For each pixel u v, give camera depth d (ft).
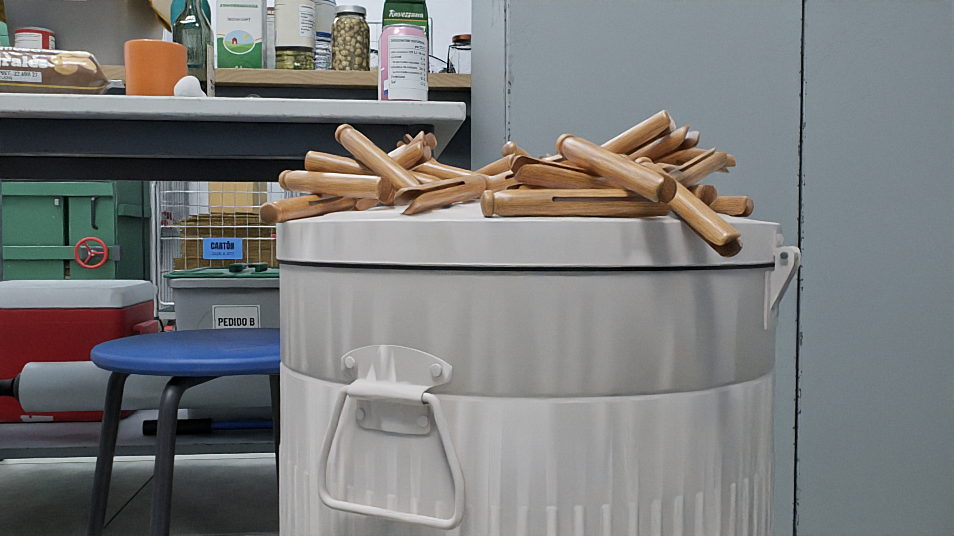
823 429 4.161
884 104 4.131
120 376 3.685
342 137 1.860
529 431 1.443
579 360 1.442
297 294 1.678
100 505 3.724
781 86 4.073
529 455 1.444
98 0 6.215
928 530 4.239
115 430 3.720
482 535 1.458
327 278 1.588
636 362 1.463
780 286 1.667
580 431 1.447
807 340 4.135
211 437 5.863
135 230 16.507
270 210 1.675
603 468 1.455
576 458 1.448
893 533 4.220
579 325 1.440
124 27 6.309
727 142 4.055
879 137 4.135
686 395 1.506
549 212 1.450
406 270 1.482
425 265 1.461
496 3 4.244
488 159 4.570
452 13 18.057
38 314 6.236
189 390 5.794
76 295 6.259
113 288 6.321
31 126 3.337
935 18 4.143
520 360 1.439
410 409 1.483
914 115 4.150
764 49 4.057
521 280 1.434
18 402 6.255
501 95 4.072
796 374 4.162
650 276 1.465
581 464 1.449
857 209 4.137
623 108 3.996
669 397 1.489
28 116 3.298
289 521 1.735
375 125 3.478
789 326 4.122
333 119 3.357
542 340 1.437
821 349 4.144
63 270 15.194
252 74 5.474
